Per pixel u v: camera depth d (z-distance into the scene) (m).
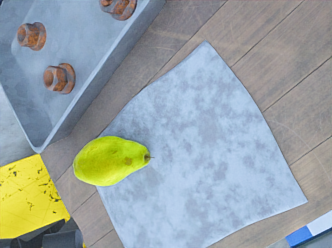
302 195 0.331
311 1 0.314
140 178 0.444
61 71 0.483
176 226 0.418
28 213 0.834
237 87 0.362
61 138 0.505
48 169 0.554
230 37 0.364
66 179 0.529
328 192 0.318
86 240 0.515
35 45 0.529
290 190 0.338
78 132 0.505
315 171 0.324
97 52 0.468
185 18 0.392
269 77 0.344
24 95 0.540
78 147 0.508
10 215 0.819
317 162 0.323
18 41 0.521
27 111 0.524
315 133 0.322
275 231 0.350
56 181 0.545
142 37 0.428
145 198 0.442
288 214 0.342
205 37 0.380
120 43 0.399
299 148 0.332
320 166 0.321
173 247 0.423
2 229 0.799
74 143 0.512
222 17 0.367
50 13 0.520
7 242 0.185
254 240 0.364
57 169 0.540
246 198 0.365
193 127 0.396
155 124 0.425
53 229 0.237
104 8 0.414
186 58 0.394
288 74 0.333
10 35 0.569
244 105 0.359
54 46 0.518
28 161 0.902
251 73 0.354
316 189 0.325
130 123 0.446
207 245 0.395
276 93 0.341
